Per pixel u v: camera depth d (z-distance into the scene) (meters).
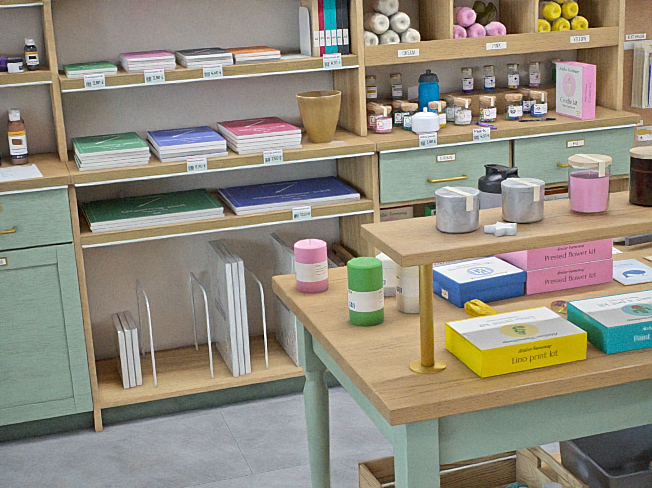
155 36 3.624
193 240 3.847
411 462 1.792
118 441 3.434
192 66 3.424
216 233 3.866
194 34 3.662
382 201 3.581
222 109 3.757
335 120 3.532
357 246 3.817
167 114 3.704
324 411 2.415
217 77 3.420
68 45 3.547
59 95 3.392
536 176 3.732
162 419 3.577
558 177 3.759
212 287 3.827
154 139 3.464
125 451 3.365
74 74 3.323
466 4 3.930
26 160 3.439
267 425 3.499
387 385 1.795
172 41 3.645
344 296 2.241
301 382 3.738
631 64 4.199
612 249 2.239
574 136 3.737
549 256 2.194
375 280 2.045
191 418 3.575
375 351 1.942
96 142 3.444
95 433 3.498
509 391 1.766
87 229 3.404
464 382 1.793
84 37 3.555
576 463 2.460
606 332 1.871
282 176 3.886
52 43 3.346
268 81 3.781
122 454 3.346
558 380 1.791
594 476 2.379
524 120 3.755
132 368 3.585
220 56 3.439
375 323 2.067
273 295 3.924
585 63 4.062
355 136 3.637
